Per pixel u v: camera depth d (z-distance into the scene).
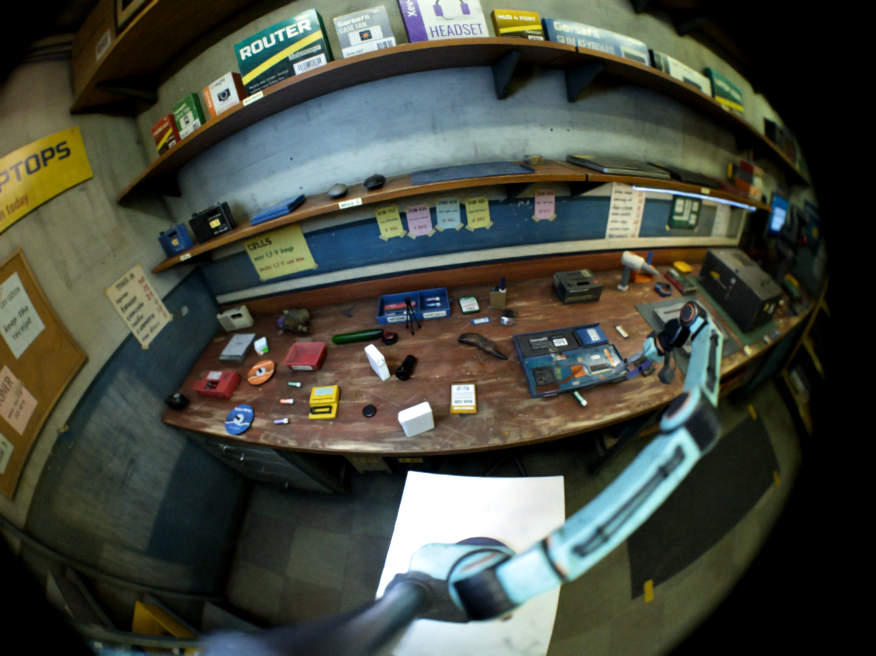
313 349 0.940
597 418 0.494
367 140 0.760
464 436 0.580
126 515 0.468
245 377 0.918
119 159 0.614
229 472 1.108
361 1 0.432
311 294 1.158
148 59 0.381
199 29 0.396
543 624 0.194
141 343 0.783
